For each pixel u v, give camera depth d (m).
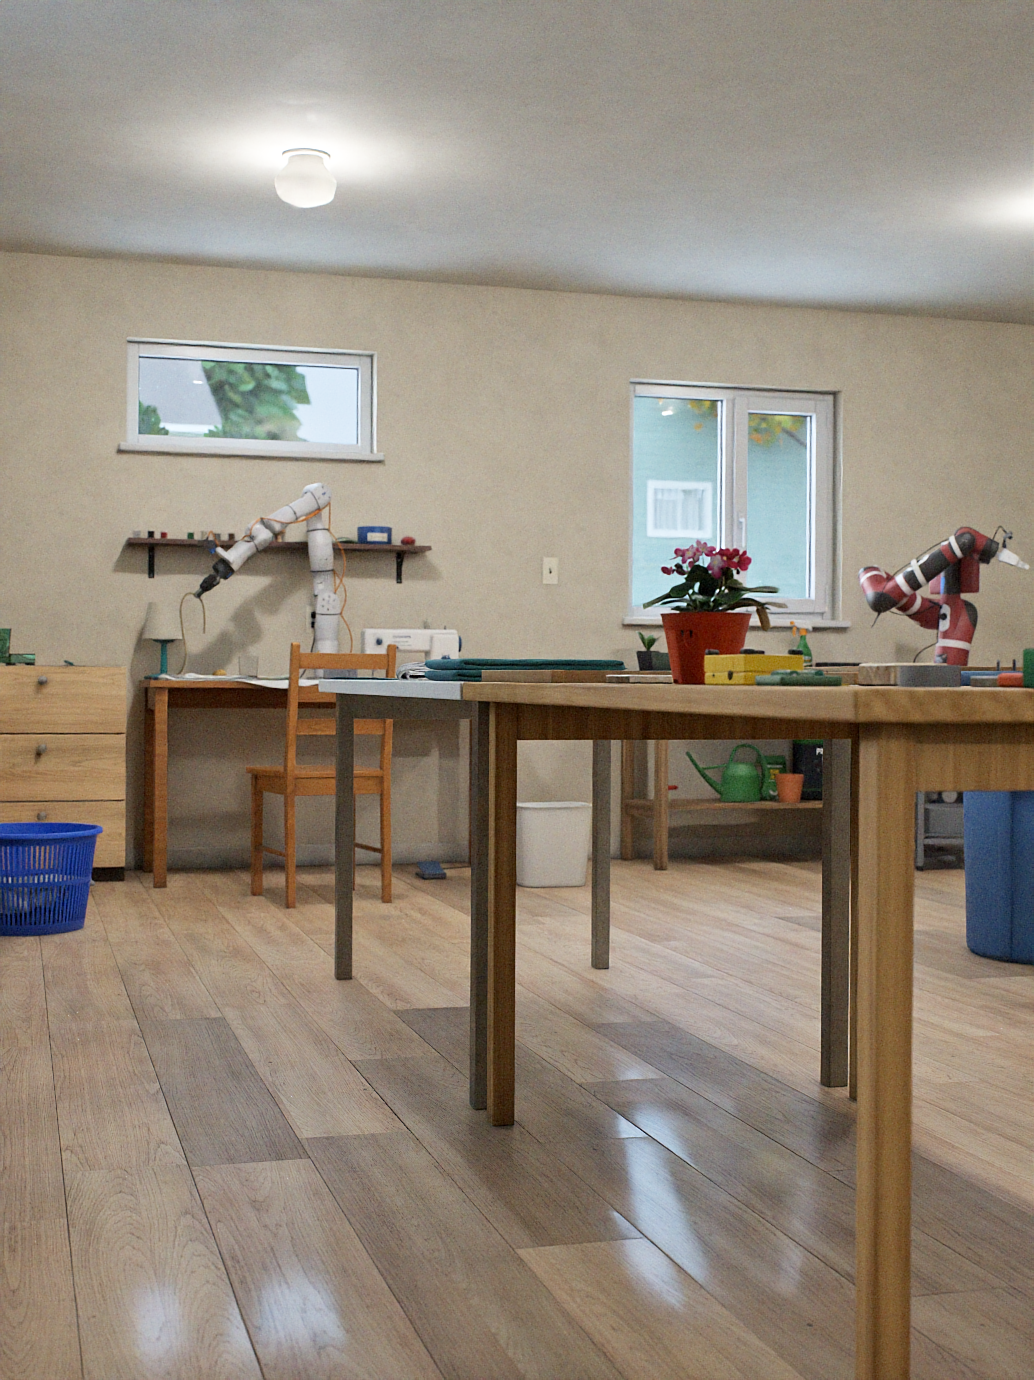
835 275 7.067
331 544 6.827
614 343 7.459
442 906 5.875
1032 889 4.724
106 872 6.522
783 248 6.631
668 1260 2.312
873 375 7.795
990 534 7.962
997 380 7.967
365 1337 2.037
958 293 7.380
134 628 6.915
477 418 7.295
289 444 7.164
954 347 7.905
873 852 1.673
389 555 7.196
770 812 7.672
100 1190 2.609
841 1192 2.625
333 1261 2.300
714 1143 2.897
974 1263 2.311
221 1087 3.268
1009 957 4.767
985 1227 2.461
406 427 7.212
